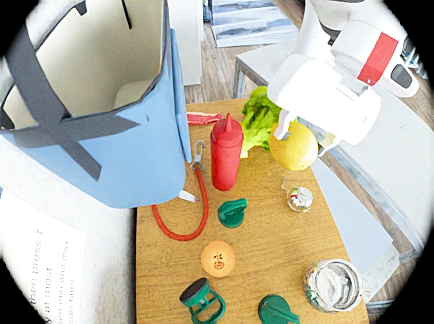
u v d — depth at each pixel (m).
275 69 0.775
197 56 1.691
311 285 0.298
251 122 0.469
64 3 0.240
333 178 1.062
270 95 0.277
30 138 0.107
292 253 0.369
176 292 0.337
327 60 0.767
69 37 0.210
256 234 0.390
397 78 0.221
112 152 0.135
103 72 0.293
